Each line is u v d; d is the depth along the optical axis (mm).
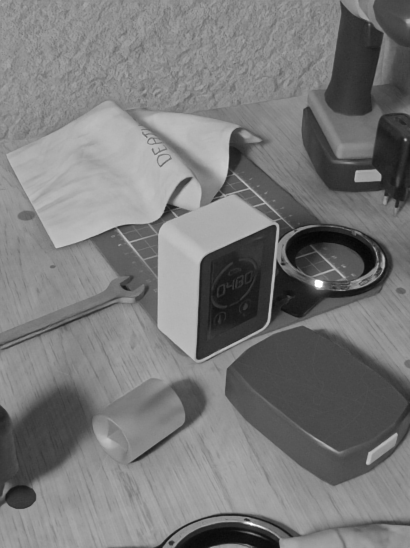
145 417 568
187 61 945
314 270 727
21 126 935
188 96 968
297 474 567
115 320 693
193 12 917
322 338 621
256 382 590
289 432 564
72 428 607
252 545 522
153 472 574
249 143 893
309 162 863
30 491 564
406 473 561
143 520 544
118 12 896
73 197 797
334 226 756
